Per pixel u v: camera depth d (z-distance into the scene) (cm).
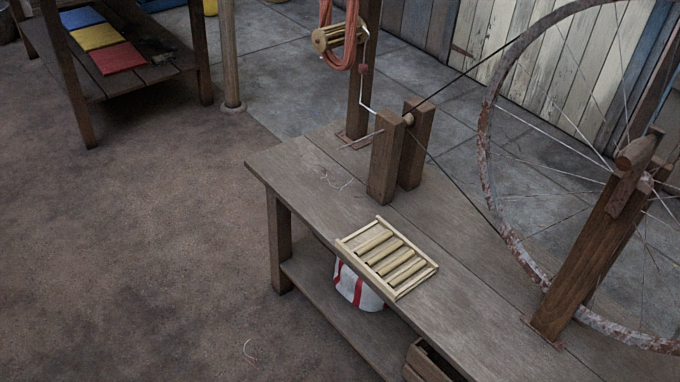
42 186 184.5
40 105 225.5
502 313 96.2
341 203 116.4
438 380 106.9
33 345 135.3
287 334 146.0
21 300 146.0
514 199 198.5
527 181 207.7
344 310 134.8
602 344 91.8
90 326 141.8
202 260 164.2
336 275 141.0
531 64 237.4
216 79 251.7
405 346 127.7
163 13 310.9
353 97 126.0
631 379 86.4
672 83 189.3
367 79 122.3
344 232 109.7
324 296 137.8
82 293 150.2
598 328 86.3
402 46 294.9
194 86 245.3
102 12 256.2
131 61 213.7
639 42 191.4
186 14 311.2
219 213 181.0
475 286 100.8
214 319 147.7
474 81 269.8
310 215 112.8
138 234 170.4
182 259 163.8
